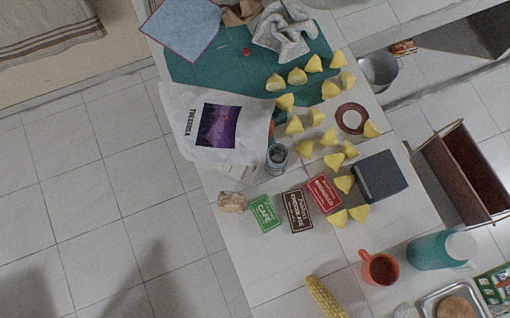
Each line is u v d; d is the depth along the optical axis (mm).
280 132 1343
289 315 1193
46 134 2297
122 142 2291
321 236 1255
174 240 2151
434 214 1277
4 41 1684
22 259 2115
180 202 2205
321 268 1230
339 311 1157
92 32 1828
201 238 2155
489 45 2350
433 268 1135
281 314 1194
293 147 1330
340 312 1158
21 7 1567
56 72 2167
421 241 1147
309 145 1272
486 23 2312
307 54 1417
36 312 2048
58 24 1722
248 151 1299
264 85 1384
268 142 1330
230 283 2097
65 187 2219
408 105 2373
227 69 1398
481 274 2103
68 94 2364
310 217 1255
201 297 2077
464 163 2102
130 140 2294
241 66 1402
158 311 2057
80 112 2335
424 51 2357
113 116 2331
